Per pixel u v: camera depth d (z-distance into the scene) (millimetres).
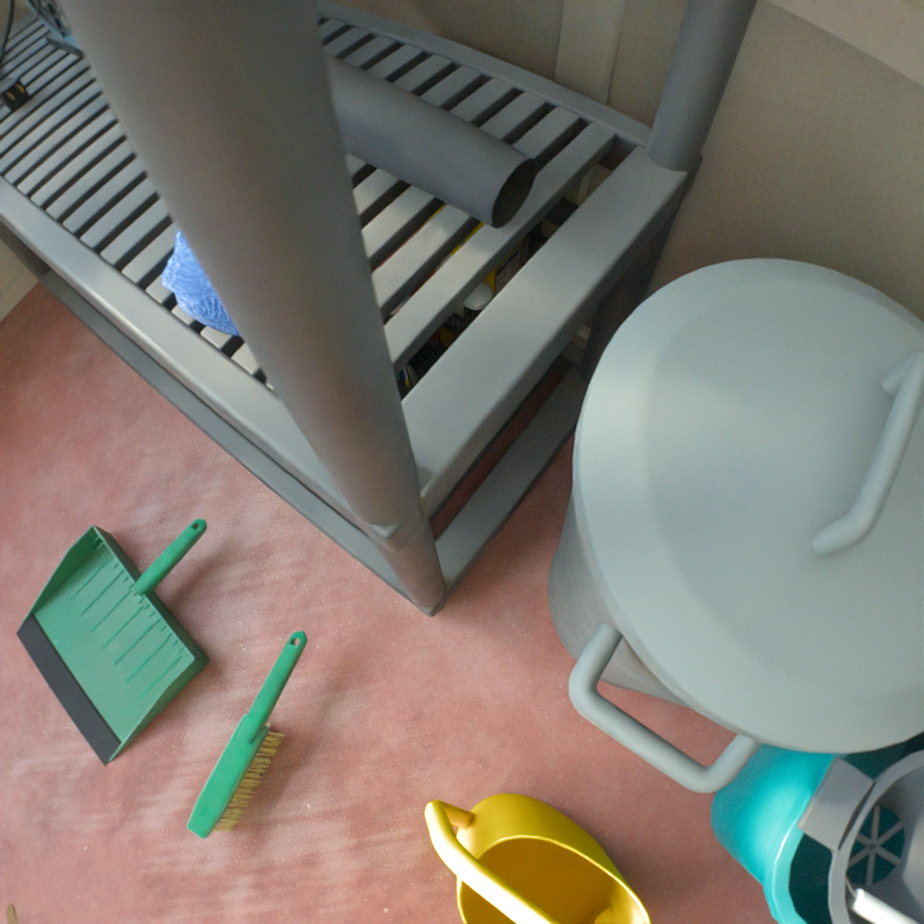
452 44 500
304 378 178
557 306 389
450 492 735
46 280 867
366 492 283
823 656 278
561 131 453
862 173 409
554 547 780
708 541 301
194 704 707
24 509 799
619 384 345
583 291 394
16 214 438
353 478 263
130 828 646
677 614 296
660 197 426
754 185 494
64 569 744
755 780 577
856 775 421
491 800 646
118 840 639
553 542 782
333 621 747
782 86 398
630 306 616
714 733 691
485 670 726
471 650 734
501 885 427
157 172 103
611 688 715
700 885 623
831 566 289
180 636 702
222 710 706
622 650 410
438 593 633
